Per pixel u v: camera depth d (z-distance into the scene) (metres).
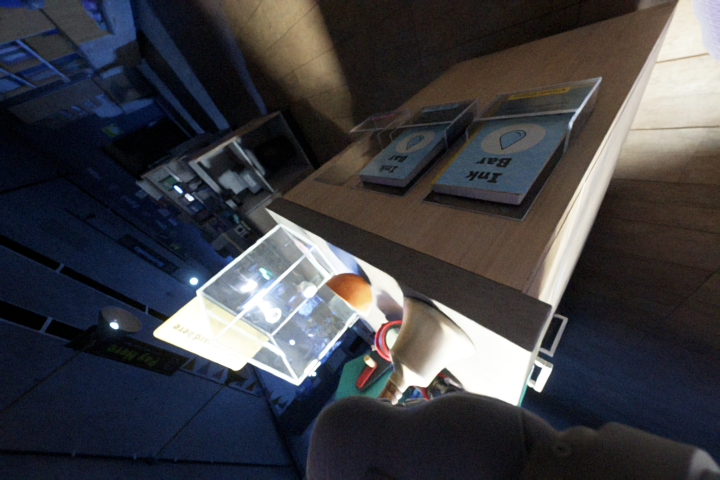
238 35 1.651
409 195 0.309
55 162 5.865
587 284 1.120
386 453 0.068
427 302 0.202
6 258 2.588
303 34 1.236
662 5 0.444
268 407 4.406
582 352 1.510
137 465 1.977
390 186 0.346
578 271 1.104
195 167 1.534
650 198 0.736
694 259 0.769
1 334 1.969
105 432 1.988
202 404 3.134
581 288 1.161
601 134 0.251
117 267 4.209
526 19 0.649
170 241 6.435
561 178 0.228
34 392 1.829
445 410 0.067
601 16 0.561
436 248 0.225
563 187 0.219
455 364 0.296
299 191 0.476
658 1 0.499
